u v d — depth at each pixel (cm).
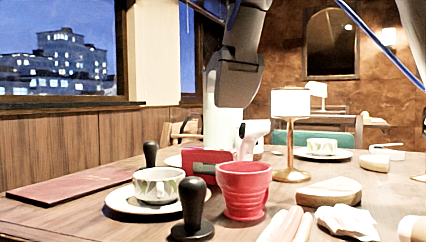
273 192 57.9
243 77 54.6
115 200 50.0
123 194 53.5
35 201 52.4
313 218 45.2
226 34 53.3
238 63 53.6
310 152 90.4
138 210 45.3
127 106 166.0
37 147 118.0
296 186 61.8
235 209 44.7
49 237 39.4
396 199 53.5
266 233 34.5
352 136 125.5
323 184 54.1
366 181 65.2
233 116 92.6
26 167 114.0
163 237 39.2
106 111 151.8
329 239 38.4
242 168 50.9
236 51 52.7
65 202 52.9
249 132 70.9
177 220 44.7
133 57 175.2
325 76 347.8
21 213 47.9
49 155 122.8
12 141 109.0
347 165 80.9
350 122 130.5
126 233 40.5
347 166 79.8
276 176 66.2
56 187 58.5
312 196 49.5
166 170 56.1
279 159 89.5
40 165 119.2
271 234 35.4
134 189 49.8
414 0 44.5
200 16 264.1
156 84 194.2
